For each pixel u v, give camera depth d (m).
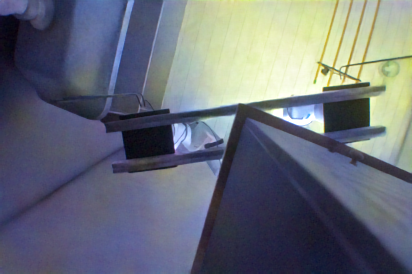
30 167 0.743
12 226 0.664
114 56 0.641
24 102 0.644
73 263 0.655
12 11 0.380
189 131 1.212
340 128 0.760
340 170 0.327
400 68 1.956
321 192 0.193
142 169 0.760
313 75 1.982
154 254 0.831
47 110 0.767
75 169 1.079
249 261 0.319
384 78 1.974
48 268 0.599
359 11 1.883
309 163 0.275
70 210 0.864
